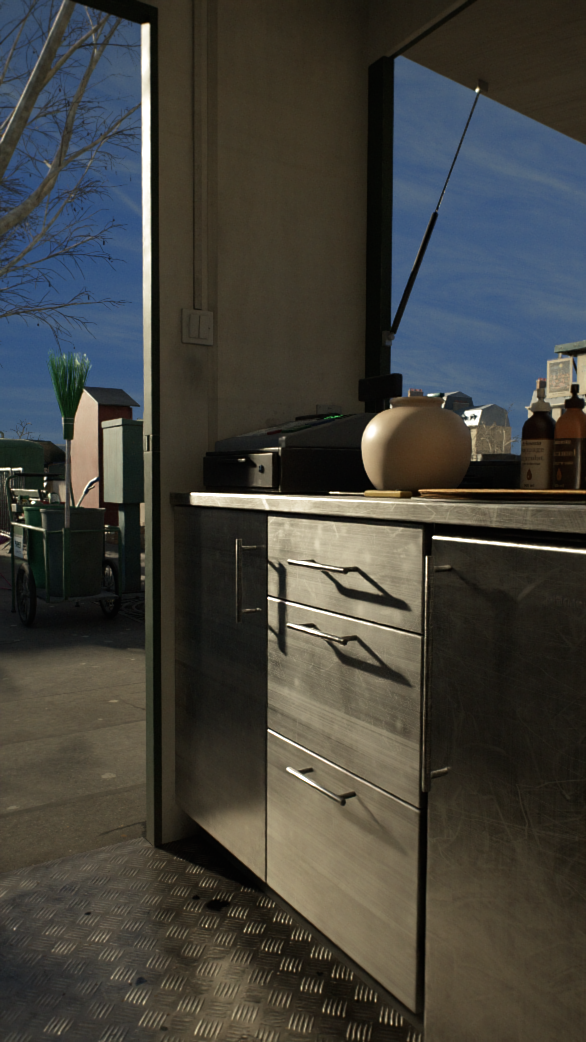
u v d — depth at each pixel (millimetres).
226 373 1983
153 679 1916
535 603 980
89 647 4252
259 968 1460
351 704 1314
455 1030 1125
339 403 2179
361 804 1298
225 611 1699
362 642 1283
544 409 1453
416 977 1191
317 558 1389
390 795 1235
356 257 2184
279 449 1616
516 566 1005
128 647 4256
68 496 4574
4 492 10977
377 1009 1348
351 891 1329
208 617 1772
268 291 2037
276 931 1580
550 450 1442
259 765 1589
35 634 4599
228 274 1972
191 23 1882
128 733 2817
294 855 1483
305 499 1395
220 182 1946
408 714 1189
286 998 1376
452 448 1412
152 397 1875
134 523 6311
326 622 1370
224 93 1939
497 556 1032
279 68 2020
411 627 1178
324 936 1528
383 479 1453
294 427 1713
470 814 1087
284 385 2079
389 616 1222
